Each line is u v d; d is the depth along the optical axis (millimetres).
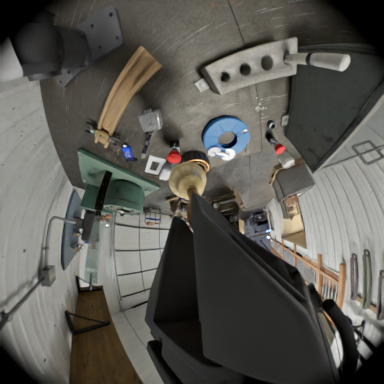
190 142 273
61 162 152
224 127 196
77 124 87
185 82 96
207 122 202
